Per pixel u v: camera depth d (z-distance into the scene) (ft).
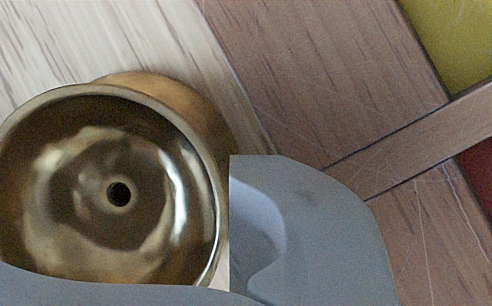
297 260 0.671
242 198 0.797
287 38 1.031
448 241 1.046
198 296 0.634
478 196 1.066
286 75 1.037
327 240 0.694
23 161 1.032
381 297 0.635
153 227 1.054
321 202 0.749
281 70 1.037
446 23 1.043
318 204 0.745
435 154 1.033
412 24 1.047
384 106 1.031
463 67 1.048
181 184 1.037
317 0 1.021
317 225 0.712
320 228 0.708
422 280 1.056
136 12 1.098
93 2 1.102
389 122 1.033
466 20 1.040
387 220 1.050
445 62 1.049
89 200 1.058
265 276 0.654
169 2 1.092
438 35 1.046
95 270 1.056
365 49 1.024
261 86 1.042
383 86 1.027
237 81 1.047
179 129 0.981
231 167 0.844
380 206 1.048
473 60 1.046
